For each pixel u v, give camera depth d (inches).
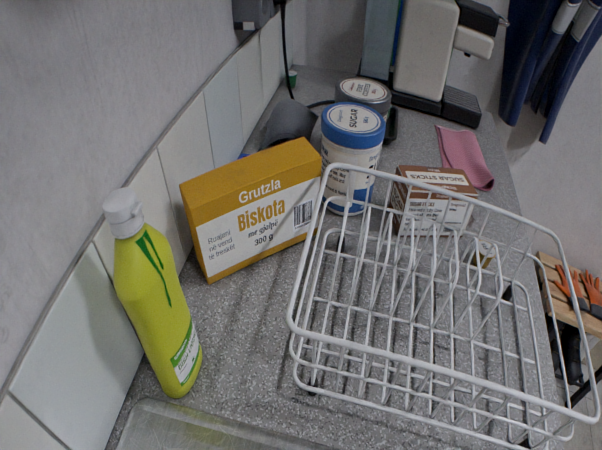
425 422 15.07
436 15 20.82
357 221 21.39
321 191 15.64
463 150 25.45
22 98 7.28
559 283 45.39
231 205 16.12
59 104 8.74
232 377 16.88
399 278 19.51
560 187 39.75
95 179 11.57
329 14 33.11
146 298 11.53
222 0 15.98
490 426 16.04
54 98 8.44
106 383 14.60
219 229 16.79
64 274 11.15
